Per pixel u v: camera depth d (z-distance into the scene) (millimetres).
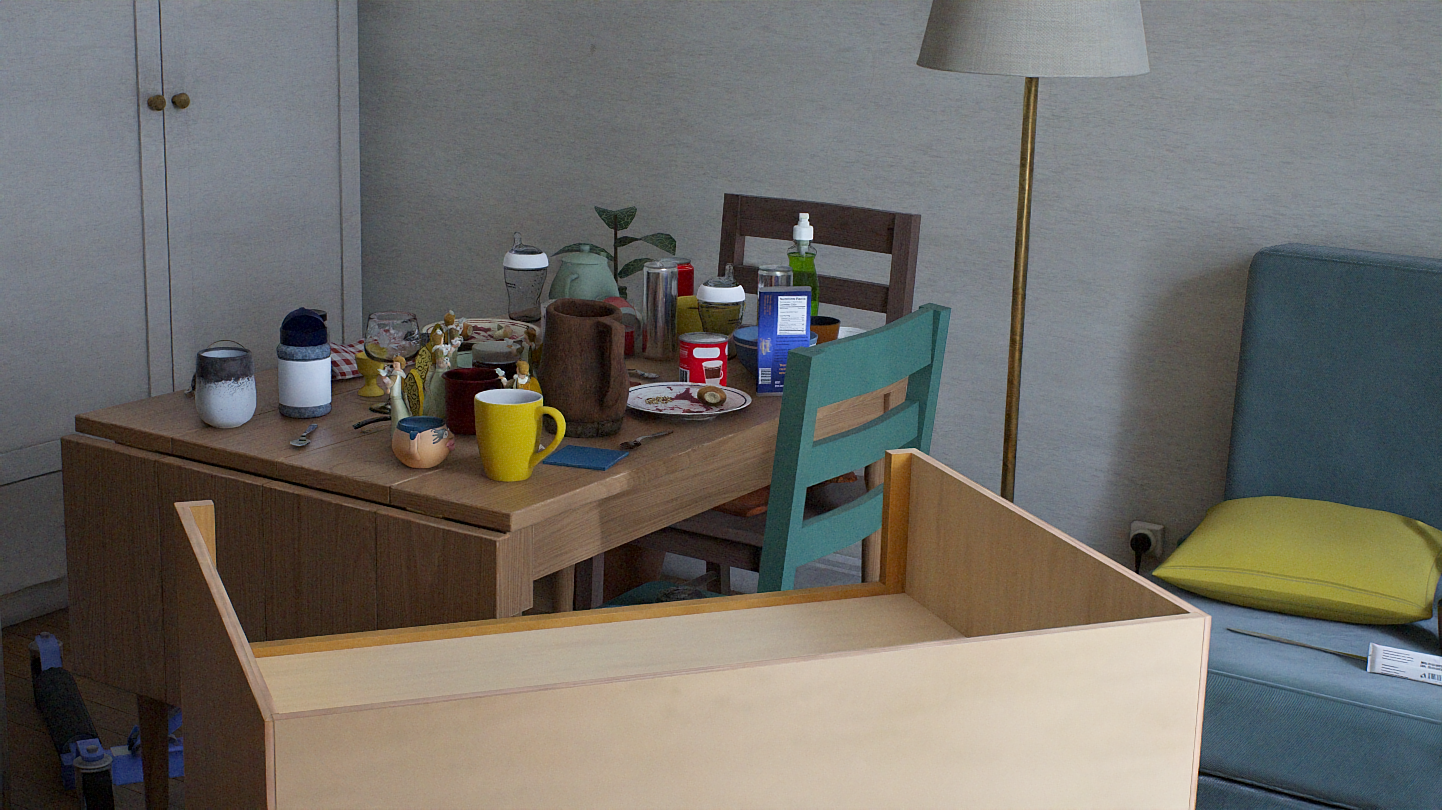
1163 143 3908
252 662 1693
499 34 4722
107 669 3001
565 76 4642
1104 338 4045
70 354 4288
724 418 3057
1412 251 3692
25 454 4219
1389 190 3694
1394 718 2858
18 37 4064
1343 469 3589
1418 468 3519
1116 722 1855
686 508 2989
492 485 2678
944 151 4161
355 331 4990
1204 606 3241
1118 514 4097
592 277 3636
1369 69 3675
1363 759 2884
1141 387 4022
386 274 5045
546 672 2157
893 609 2378
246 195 4636
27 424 4222
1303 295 3593
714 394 3083
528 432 2676
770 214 3918
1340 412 3581
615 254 4324
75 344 4295
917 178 4205
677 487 2961
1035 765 1834
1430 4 3598
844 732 1757
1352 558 3148
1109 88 3947
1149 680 1857
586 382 2895
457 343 3125
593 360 2896
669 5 4456
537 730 1656
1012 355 3347
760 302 3162
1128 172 3956
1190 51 3847
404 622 2656
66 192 4218
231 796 1805
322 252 4866
